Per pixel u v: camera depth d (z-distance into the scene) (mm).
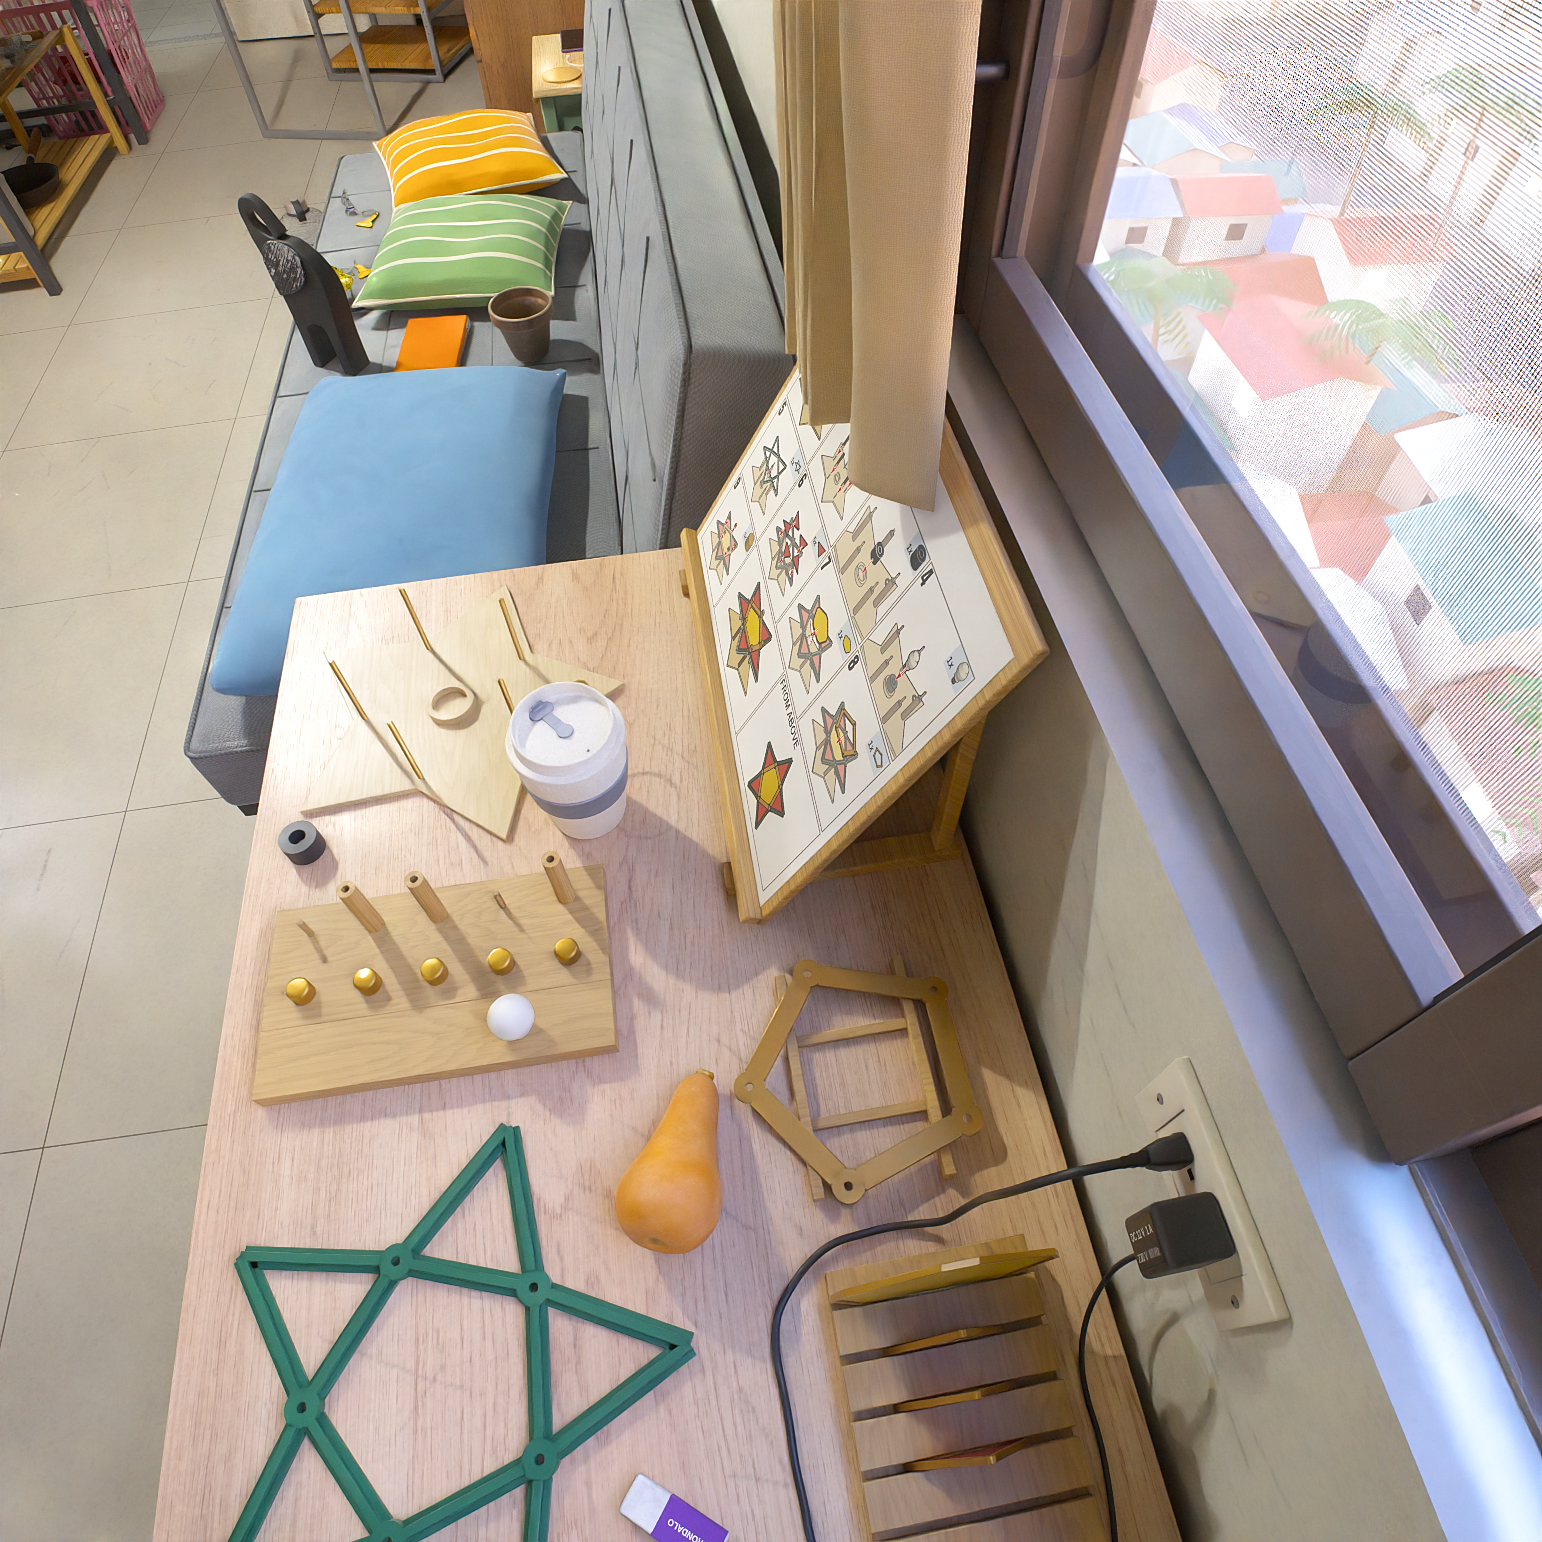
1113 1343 580
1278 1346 417
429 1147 653
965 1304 575
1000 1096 670
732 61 1573
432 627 935
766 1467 546
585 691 736
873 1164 630
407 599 854
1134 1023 532
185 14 4271
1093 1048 600
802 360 651
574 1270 608
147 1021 1465
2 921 1566
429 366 1668
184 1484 539
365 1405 564
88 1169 1336
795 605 757
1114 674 483
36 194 2909
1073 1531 508
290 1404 557
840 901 759
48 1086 1405
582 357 1723
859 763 641
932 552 608
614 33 1454
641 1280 605
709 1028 701
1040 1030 701
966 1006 708
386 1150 652
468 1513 530
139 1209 1305
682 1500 533
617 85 1363
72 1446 1139
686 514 1039
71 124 3381
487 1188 638
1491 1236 329
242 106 3567
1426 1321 314
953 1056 671
